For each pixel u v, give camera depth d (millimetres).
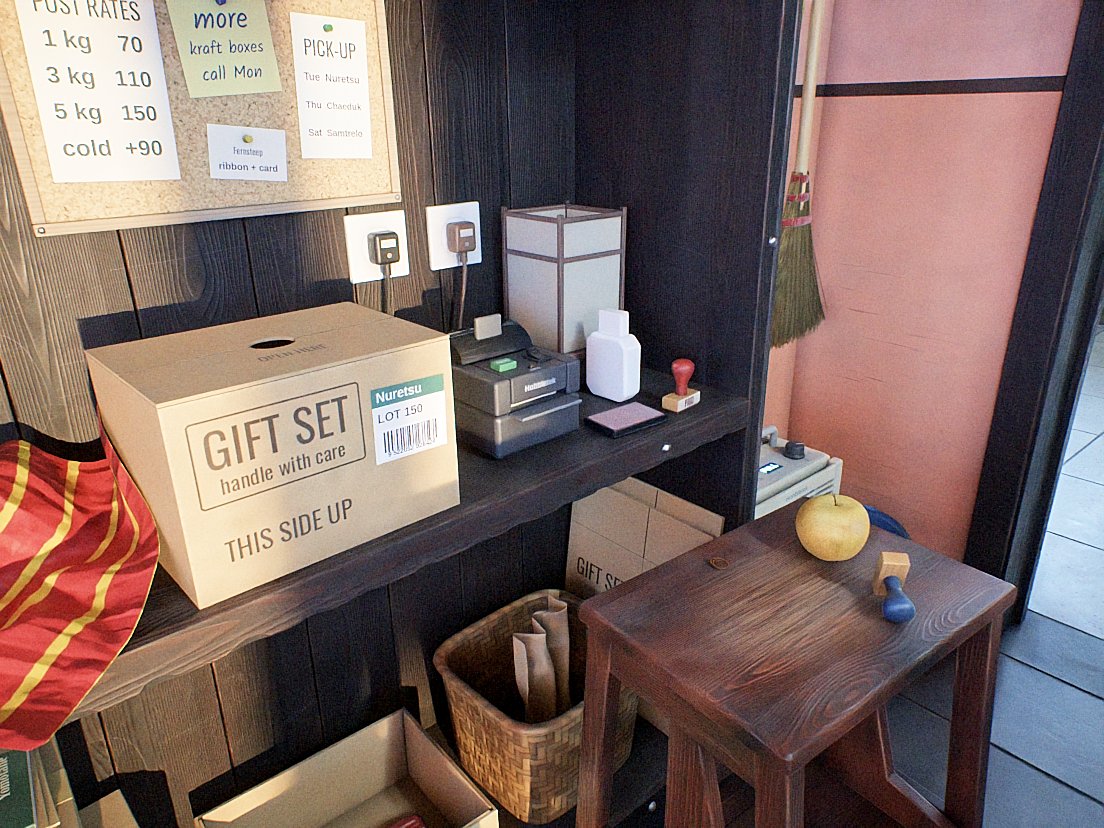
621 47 1086
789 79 941
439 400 753
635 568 1298
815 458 1409
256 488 650
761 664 738
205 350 705
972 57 1396
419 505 771
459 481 854
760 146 964
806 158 1516
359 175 970
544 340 1115
